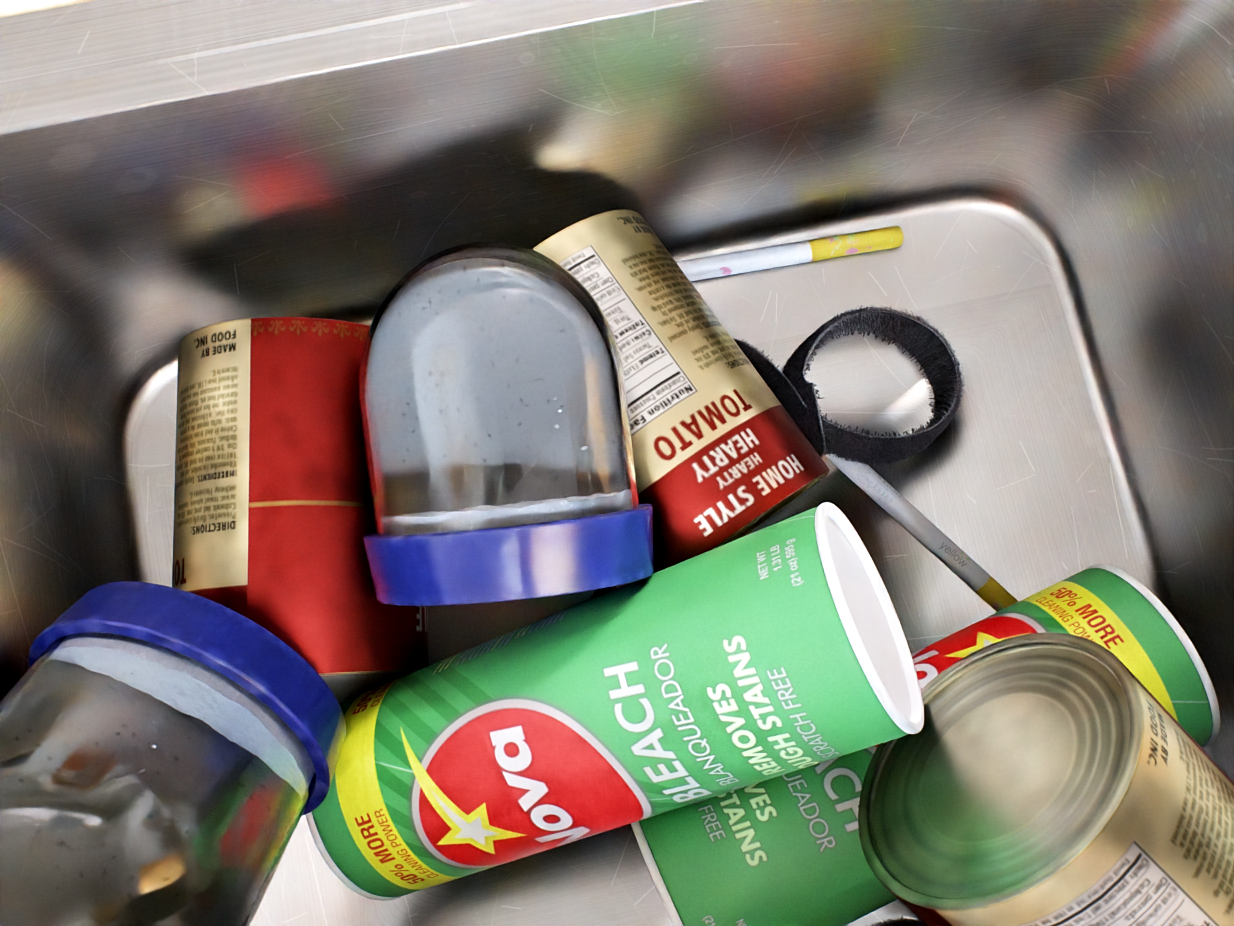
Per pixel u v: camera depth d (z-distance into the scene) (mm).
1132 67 323
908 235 419
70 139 259
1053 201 401
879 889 317
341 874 319
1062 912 229
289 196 309
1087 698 256
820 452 363
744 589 273
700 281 414
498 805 296
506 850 308
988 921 236
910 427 404
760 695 267
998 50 315
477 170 318
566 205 355
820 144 351
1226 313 324
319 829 316
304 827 375
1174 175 335
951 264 417
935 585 393
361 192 316
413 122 285
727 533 315
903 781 284
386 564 298
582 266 330
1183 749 244
